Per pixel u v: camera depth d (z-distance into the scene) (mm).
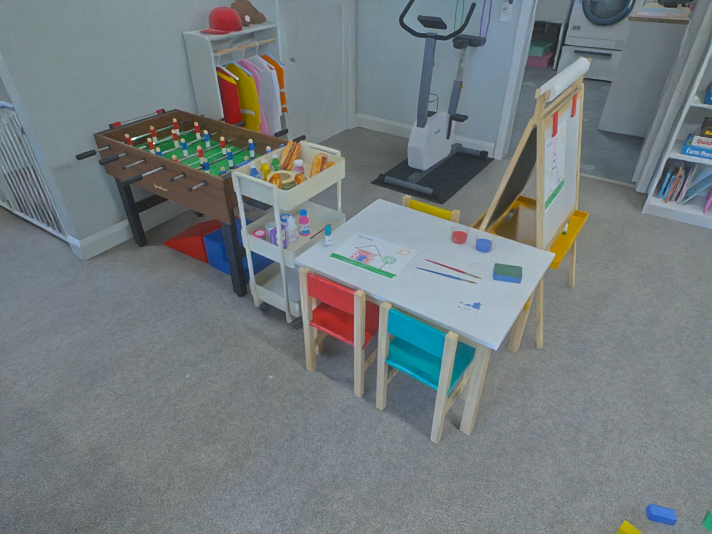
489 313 1547
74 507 1544
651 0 5050
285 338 2159
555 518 1516
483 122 3745
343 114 4231
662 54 3841
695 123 2966
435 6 3535
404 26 2925
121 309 2322
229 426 1783
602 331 2204
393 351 1710
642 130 4163
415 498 1563
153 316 2280
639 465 1665
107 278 2523
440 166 3686
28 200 2935
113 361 2048
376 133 4281
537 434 1760
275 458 1677
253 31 3106
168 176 2197
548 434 1760
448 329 1510
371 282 1679
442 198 3256
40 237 2848
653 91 3988
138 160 2278
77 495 1576
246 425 1786
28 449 1712
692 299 2394
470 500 1559
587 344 2136
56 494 1579
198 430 1770
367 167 3684
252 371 2000
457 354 1699
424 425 1787
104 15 2341
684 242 2818
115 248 2755
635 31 3867
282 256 1938
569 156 2022
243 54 2868
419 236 1928
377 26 3867
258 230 2077
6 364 2037
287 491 1581
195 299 2383
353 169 3653
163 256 2690
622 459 1683
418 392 1912
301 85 3658
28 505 1552
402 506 1542
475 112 3743
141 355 2075
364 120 4357
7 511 1538
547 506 1546
